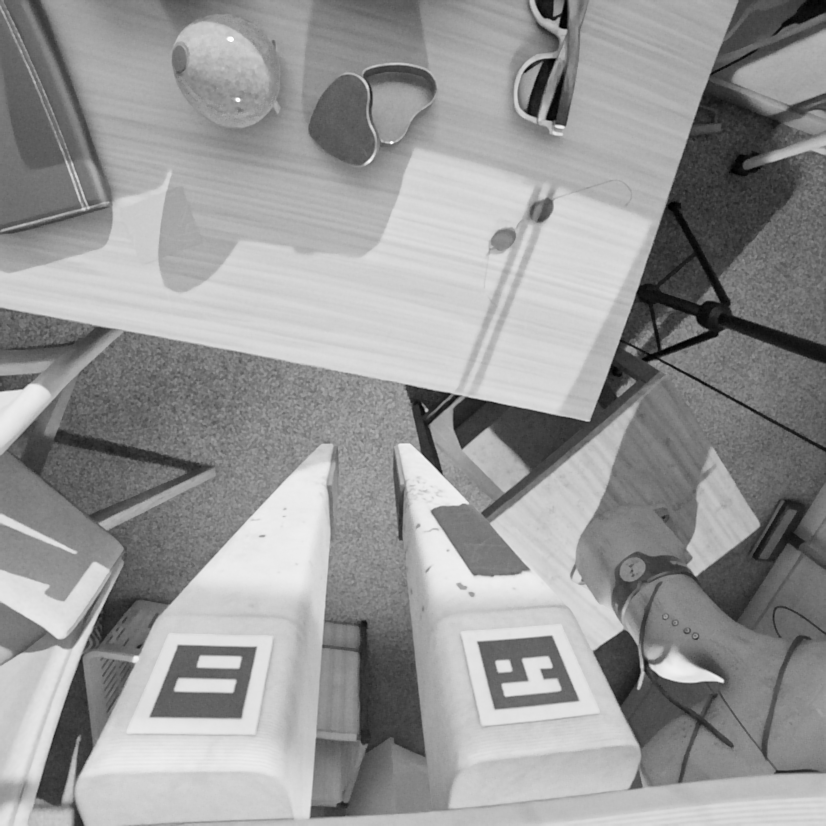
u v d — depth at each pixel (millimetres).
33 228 381
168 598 1464
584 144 395
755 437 1418
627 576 615
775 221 1160
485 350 462
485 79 370
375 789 1691
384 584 1503
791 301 1251
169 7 331
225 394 1222
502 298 444
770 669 424
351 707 1264
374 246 416
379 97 369
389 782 1667
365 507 1386
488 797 50
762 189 1125
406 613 1559
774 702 404
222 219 396
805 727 383
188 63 287
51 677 645
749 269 1206
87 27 331
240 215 396
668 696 498
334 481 121
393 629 1584
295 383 1227
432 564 80
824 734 376
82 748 1736
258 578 74
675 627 522
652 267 1185
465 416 1137
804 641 437
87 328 1122
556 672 57
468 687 56
